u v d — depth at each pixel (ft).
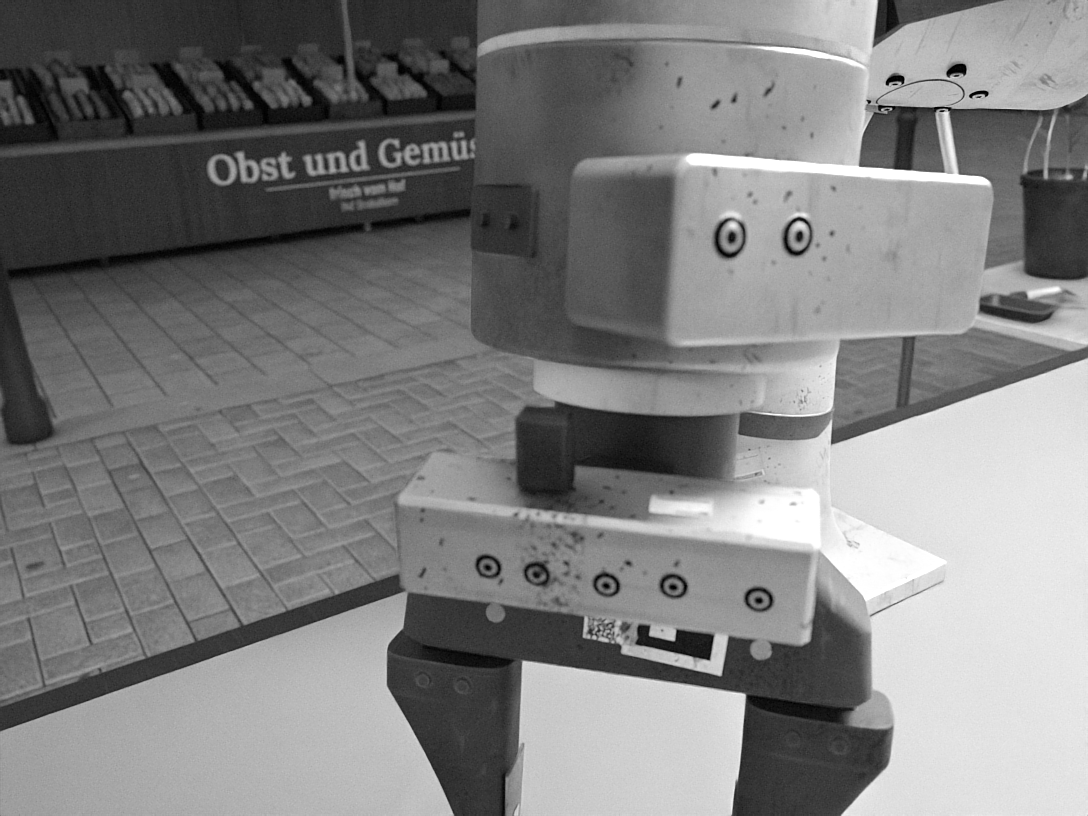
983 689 1.988
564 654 0.890
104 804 1.783
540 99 0.717
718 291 0.625
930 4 0.957
